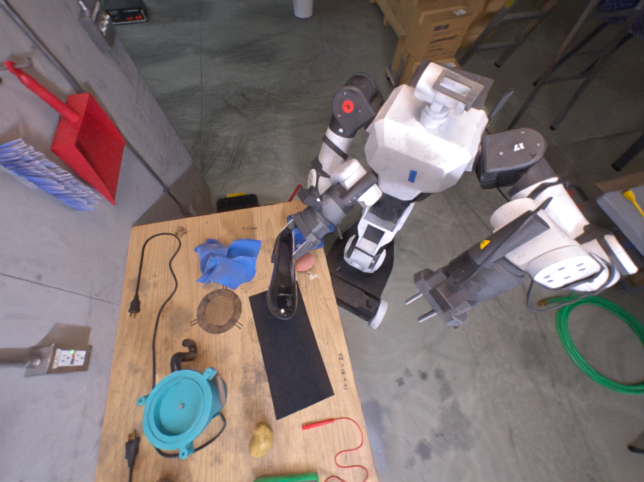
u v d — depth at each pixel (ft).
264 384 2.496
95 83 3.093
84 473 2.102
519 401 5.005
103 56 3.353
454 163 1.948
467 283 1.345
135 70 4.129
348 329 5.534
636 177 7.644
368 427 4.761
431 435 4.729
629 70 10.116
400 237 6.585
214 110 8.636
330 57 10.192
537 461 4.602
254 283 2.951
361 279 5.476
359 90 2.041
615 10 6.574
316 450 2.277
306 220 2.158
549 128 8.556
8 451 1.638
